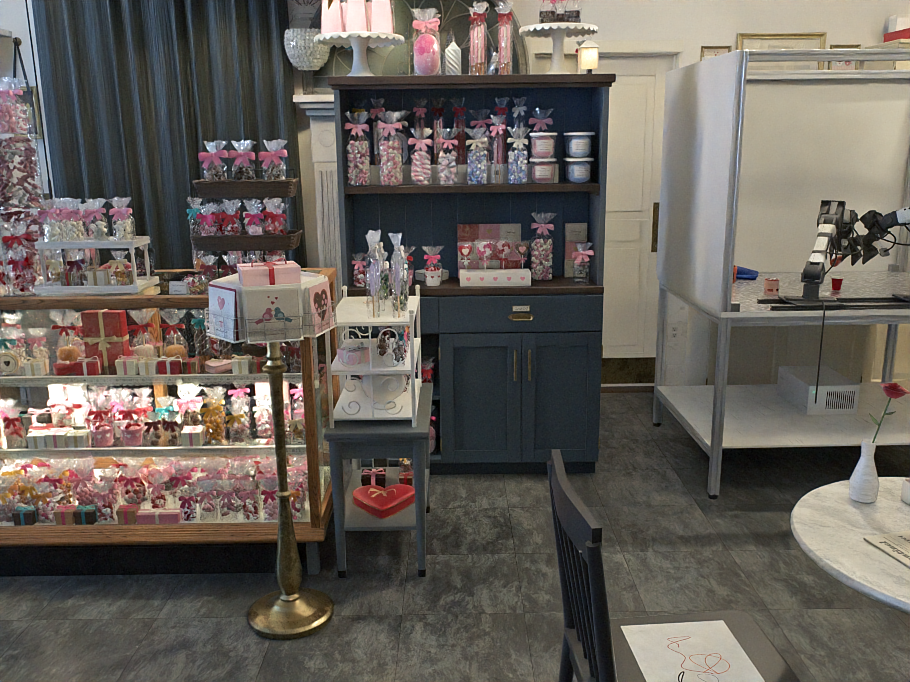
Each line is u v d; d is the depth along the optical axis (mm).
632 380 5185
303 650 2536
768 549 3132
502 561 3063
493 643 2562
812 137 4190
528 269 3700
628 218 4951
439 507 3522
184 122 4549
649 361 5156
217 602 2808
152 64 4533
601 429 4456
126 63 4531
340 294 4864
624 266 5015
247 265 2443
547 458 3780
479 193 3810
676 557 3079
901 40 4262
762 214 4277
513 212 3832
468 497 3619
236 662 2481
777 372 4629
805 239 4315
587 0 4571
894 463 3948
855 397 3929
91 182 4651
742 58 3136
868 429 3740
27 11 4384
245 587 2901
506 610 2742
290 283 2417
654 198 4917
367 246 3864
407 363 2893
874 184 4256
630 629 1839
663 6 4582
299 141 4739
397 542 3217
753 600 2786
